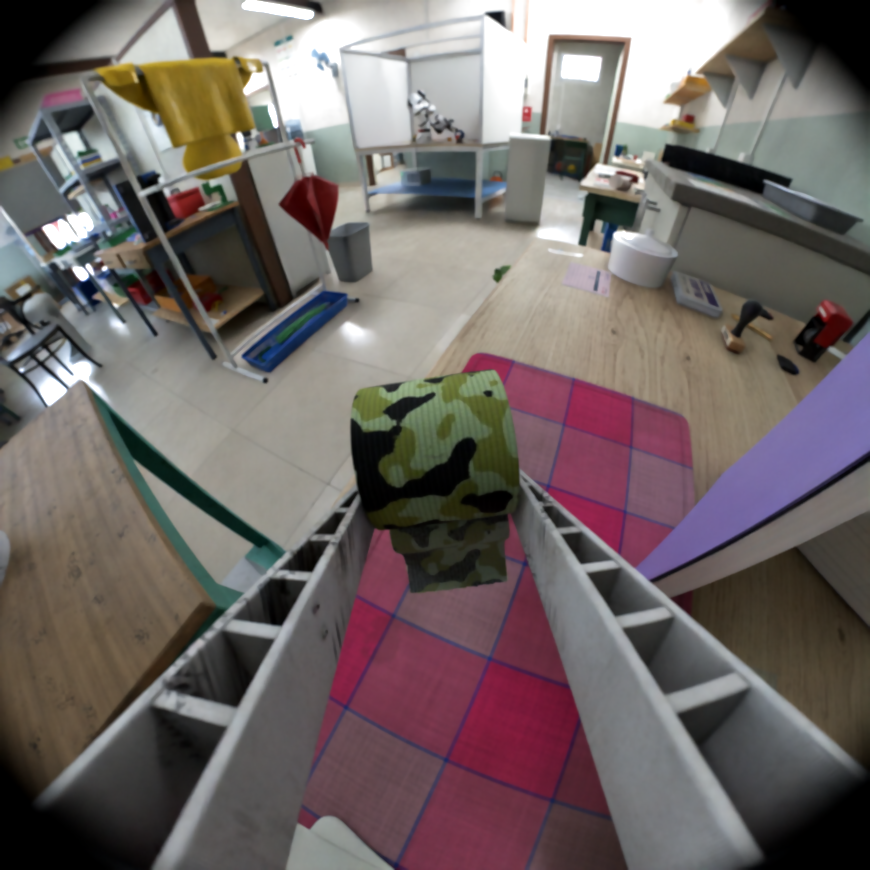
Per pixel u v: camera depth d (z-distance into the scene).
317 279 2.137
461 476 0.093
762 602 0.147
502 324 0.342
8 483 0.206
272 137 3.857
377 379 1.395
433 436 0.092
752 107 0.740
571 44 3.561
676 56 1.840
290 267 1.836
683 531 0.149
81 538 0.173
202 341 1.488
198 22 0.676
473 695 0.138
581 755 0.113
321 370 1.458
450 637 0.158
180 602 0.151
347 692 0.140
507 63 1.977
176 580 0.159
